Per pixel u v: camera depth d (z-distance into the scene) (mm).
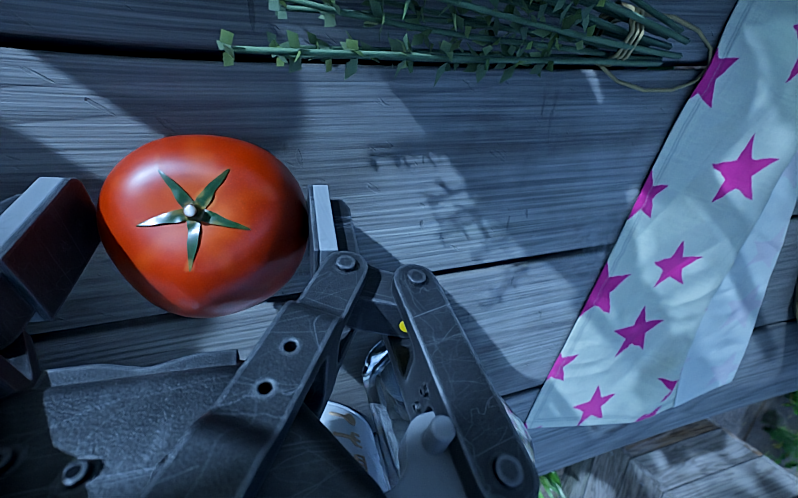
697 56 202
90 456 54
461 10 129
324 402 89
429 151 173
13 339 83
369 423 230
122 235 102
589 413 308
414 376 84
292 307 74
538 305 238
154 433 58
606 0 123
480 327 229
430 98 164
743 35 203
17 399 59
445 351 78
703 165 232
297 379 62
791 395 2318
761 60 208
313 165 159
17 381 71
